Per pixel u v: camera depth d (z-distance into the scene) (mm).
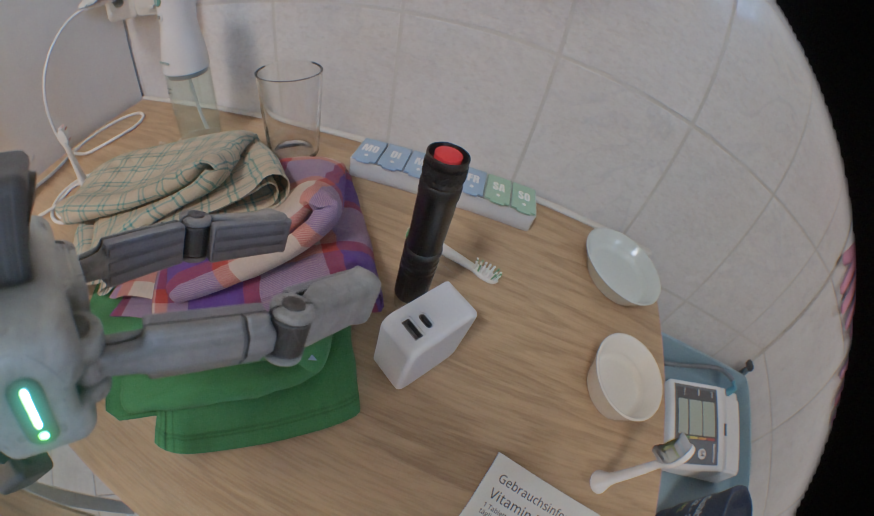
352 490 176
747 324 274
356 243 253
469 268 276
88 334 54
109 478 162
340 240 253
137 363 63
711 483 231
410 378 204
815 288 148
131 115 447
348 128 401
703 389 286
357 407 203
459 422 203
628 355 219
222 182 267
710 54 143
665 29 159
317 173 273
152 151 326
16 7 196
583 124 269
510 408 209
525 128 304
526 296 266
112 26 366
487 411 208
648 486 163
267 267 220
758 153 160
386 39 299
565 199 336
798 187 130
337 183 268
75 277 58
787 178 140
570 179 317
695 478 243
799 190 130
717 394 271
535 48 242
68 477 765
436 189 162
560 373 224
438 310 186
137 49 422
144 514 153
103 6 329
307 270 230
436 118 343
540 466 183
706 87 167
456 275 277
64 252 63
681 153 226
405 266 215
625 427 194
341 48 325
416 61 304
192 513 159
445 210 171
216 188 274
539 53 244
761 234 202
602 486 163
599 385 193
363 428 200
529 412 207
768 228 190
